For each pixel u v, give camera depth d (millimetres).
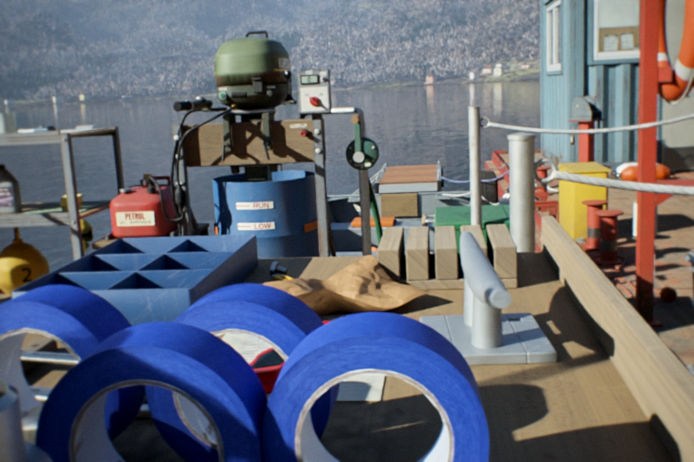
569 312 813
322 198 3311
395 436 546
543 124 10847
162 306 816
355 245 7579
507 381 636
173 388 398
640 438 524
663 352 540
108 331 506
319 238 3345
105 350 398
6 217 3507
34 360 700
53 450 409
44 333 498
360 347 395
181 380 397
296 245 3478
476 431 399
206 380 396
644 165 3206
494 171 10076
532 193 1198
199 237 1109
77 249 3493
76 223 3470
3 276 3726
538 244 5517
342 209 8336
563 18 8819
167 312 817
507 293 596
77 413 404
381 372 397
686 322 3321
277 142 3331
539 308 833
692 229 5264
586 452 509
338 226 7675
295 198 3446
